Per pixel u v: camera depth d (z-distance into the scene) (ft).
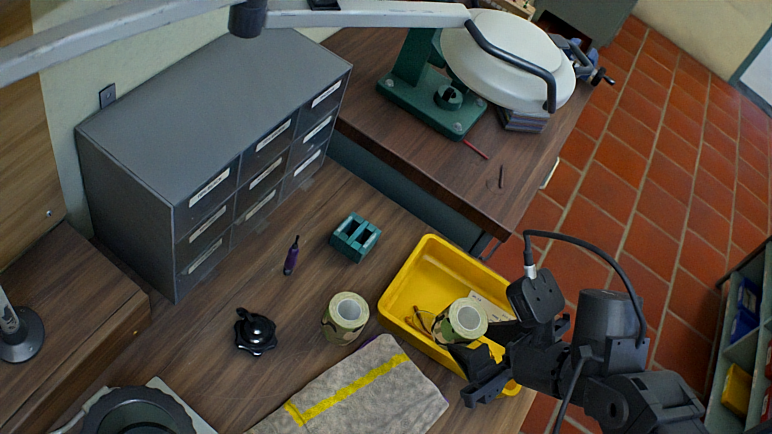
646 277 6.914
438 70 3.331
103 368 1.935
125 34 1.190
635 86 9.782
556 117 3.411
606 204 7.510
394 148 2.827
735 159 9.527
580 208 7.295
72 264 1.928
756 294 6.809
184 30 2.031
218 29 2.231
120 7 1.177
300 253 2.543
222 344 2.183
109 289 1.923
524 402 2.416
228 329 2.228
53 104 1.624
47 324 1.765
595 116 8.721
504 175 2.949
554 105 1.875
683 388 1.421
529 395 2.444
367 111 2.932
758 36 10.475
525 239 1.736
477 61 1.900
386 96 3.030
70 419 1.808
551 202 7.191
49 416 1.708
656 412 1.315
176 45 2.046
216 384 2.079
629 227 7.390
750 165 9.630
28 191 1.676
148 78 2.016
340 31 3.288
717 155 9.358
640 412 1.361
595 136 8.386
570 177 7.609
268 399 2.108
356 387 2.131
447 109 3.029
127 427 1.688
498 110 3.231
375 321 2.451
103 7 1.571
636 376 1.444
